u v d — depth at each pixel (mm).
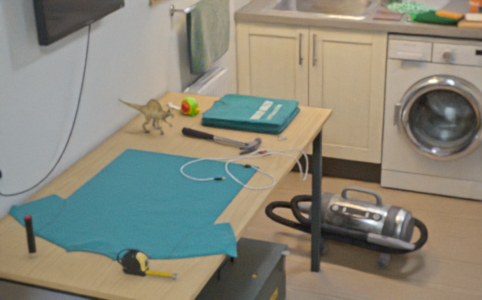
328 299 3522
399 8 4247
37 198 2766
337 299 3521
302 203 4323
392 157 4359
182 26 3750
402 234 3640
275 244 3407
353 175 4555
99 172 2929
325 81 4327
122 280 2298
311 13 4264
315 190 3552
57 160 2912
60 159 2930
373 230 3674
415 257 3813
